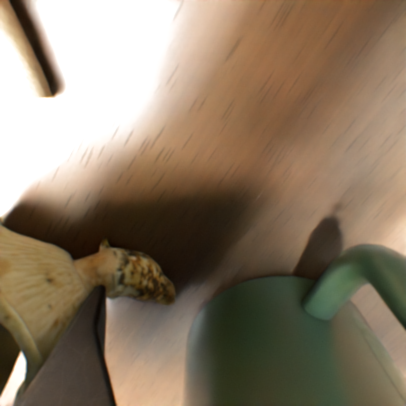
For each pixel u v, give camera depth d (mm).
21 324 74
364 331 111
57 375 61
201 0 89
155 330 143
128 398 163
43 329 80
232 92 99
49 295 86
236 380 93
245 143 106
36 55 94
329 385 85
